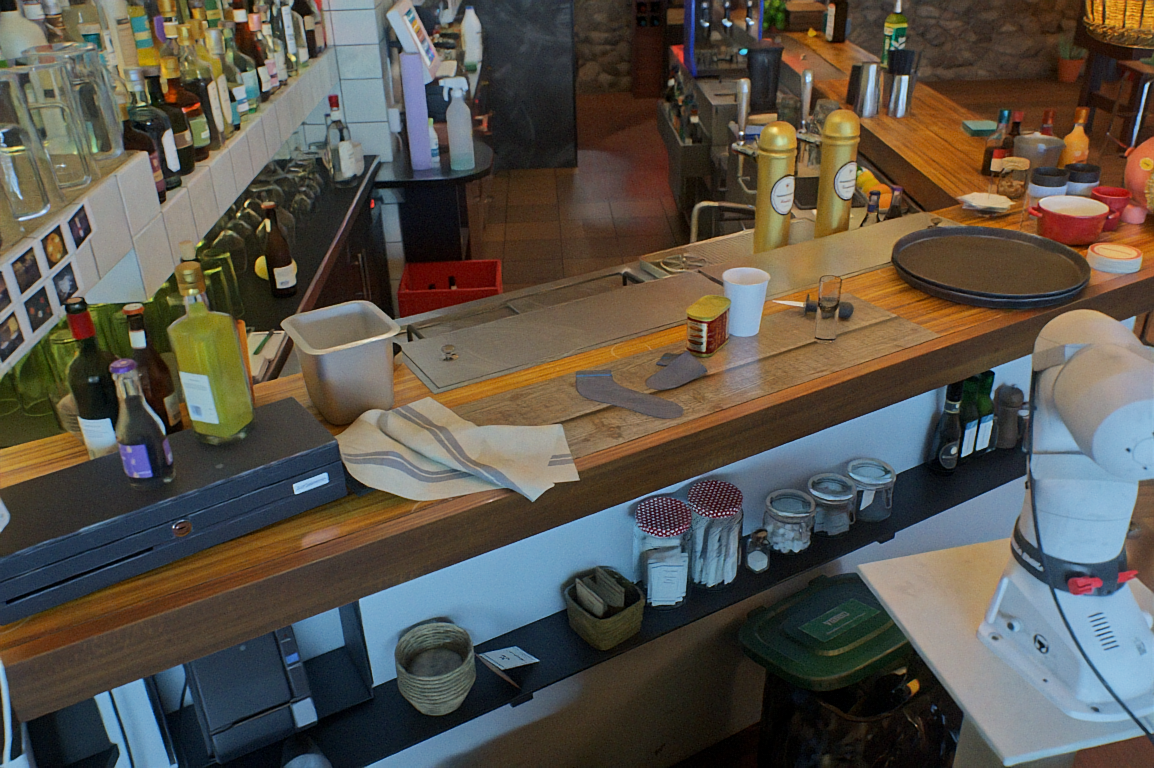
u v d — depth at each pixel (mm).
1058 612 1120
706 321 1782
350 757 1492
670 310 2006
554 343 1886
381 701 1590
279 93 2687
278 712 1409
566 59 6237
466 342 1901
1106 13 1971
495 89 6305
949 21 8412
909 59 3423
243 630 1307
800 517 1840
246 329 2240
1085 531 1092
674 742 2110
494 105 6352
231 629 1297
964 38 8483
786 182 2272
